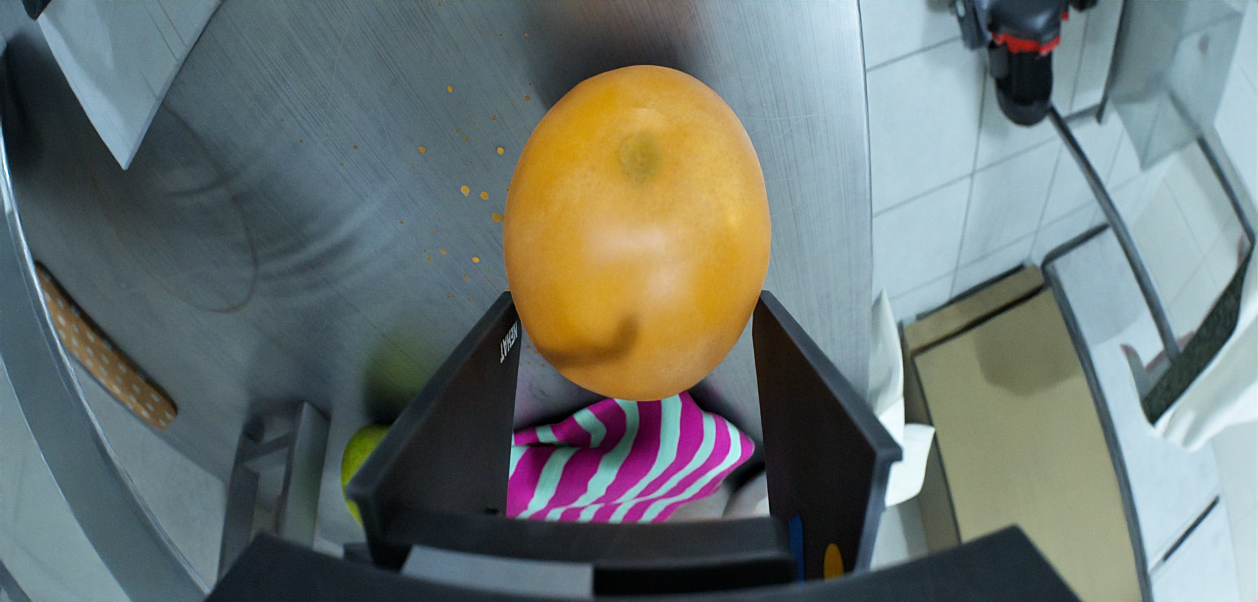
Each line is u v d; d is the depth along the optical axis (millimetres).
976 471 1350
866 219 176
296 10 94
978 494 1313
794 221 173
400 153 134
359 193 141
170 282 151
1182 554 726
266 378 216
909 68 990
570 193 90
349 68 111
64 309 135
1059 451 1205
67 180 87
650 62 125
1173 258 1222
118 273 137
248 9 88
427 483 62
